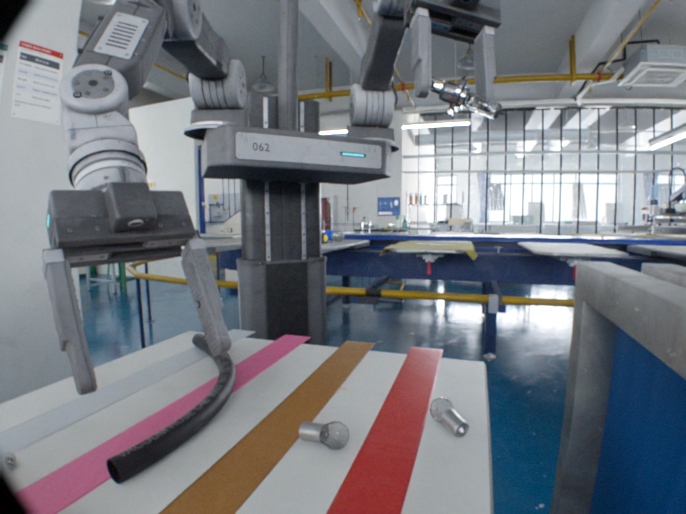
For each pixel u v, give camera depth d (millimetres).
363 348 551
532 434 1705
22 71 1137
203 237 3961
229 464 280
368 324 3612
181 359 499
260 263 1003
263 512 230
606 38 4586
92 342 2940
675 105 6711
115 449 286
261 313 1019
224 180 9568
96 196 281
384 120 923
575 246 2189
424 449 304
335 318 3833
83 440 294
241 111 777
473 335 3265
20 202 1198
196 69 655
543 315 3931
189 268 331
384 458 292
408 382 435
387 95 899
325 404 382
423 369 473
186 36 492
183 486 250
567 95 7030
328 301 3685
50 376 1317
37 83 1208
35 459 255
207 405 337
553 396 2085
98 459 270
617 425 362
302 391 411
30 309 1246
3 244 1142
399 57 6881
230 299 4748
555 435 1684
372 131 943
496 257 2552
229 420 346
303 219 1050
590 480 409
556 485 445
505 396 2109
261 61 6976
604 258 2356
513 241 2977
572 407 411
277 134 749
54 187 1328
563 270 2437
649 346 233
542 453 1551
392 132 955
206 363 488
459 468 278
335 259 2888
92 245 283
